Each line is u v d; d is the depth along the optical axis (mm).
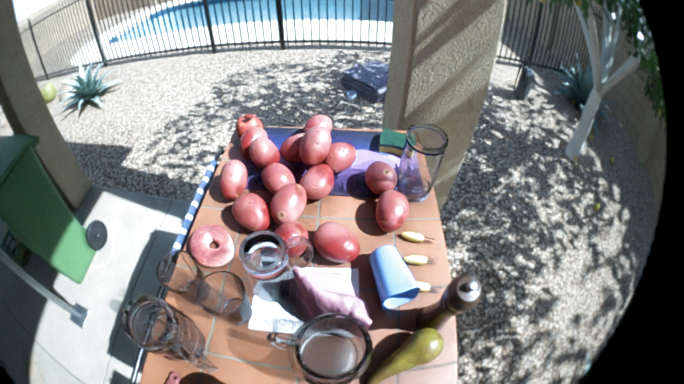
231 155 717
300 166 669
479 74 671
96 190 1841
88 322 1018
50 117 1414
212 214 574
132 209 1699
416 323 361
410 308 386
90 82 2877
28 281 727
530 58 2976
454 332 333
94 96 3055
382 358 325
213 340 364
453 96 732
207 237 506
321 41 3493
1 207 690
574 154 1638
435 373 284
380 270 405
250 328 384
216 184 641
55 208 1088
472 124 779
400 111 807
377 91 2442
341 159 607
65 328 936
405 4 676
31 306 959
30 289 1061
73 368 737
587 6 605
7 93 991
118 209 1696
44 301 1031
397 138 681
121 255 1409
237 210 516
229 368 326
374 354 333
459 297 259
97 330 993
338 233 456
